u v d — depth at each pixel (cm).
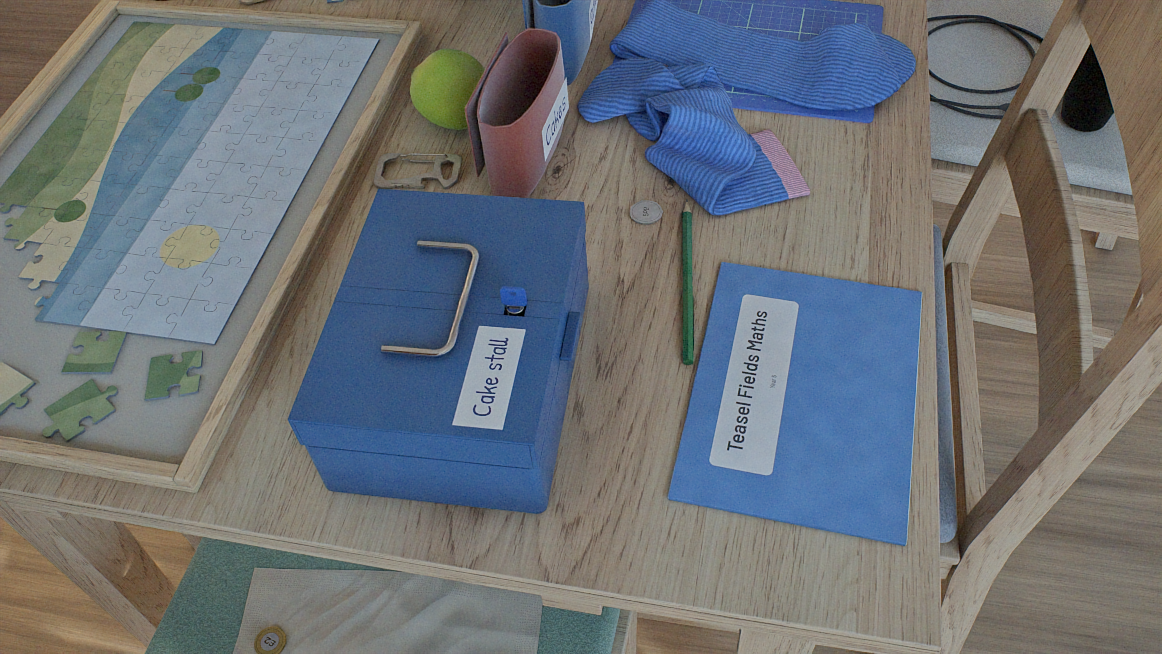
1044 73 95.7
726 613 59.4
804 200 80.6
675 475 64.9
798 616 58.9
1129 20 81.1
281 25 99.2
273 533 64.3
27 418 70.4
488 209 69.5
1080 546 140.1
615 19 97.8
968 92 129.8
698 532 62.7
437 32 98.1
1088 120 121.4
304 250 78.1
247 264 78.4
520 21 98.5
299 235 79.1
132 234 81.3
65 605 143.1
